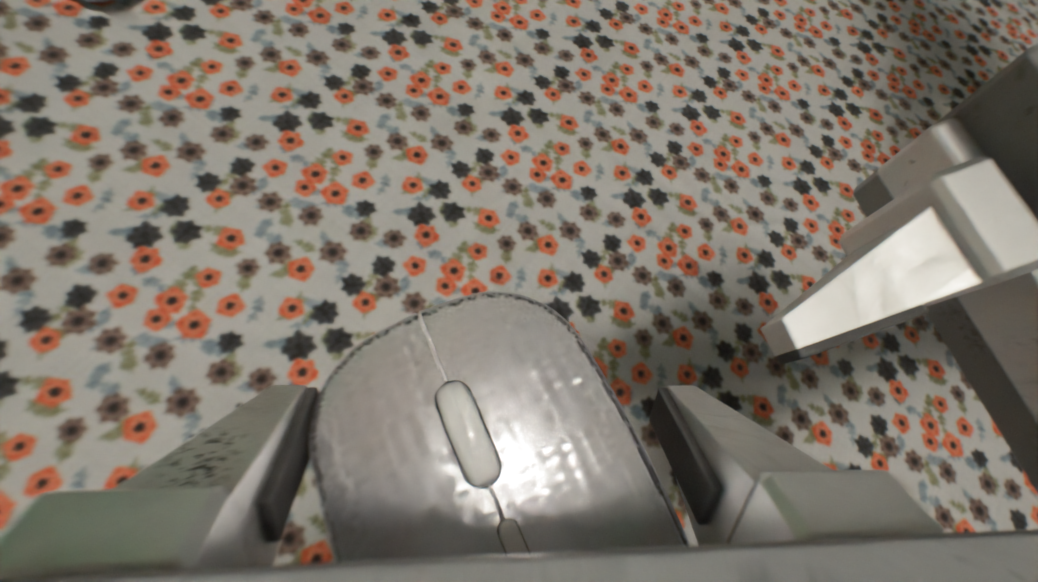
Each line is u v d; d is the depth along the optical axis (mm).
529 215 369
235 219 320
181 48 360
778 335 92
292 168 342
